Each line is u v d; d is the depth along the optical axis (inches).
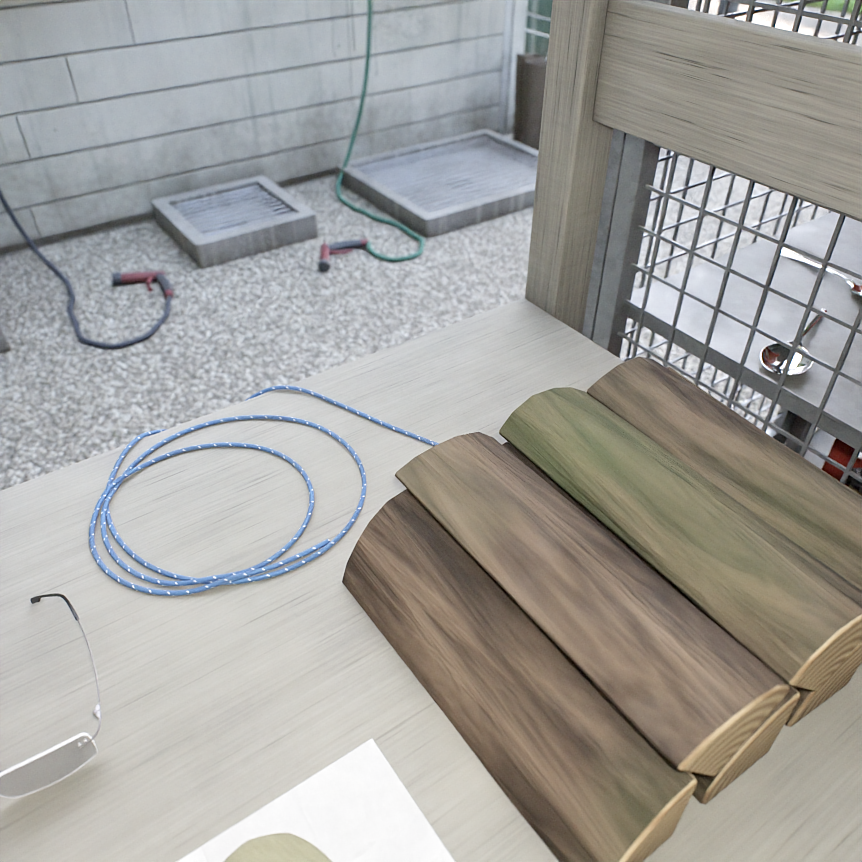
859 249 43.88
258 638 19.50
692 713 13.99
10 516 22.84
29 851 15.51
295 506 23.20
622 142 34.05
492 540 17.61
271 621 19.91
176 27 93.75
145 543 22.01
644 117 25.26
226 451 25.17
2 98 87.24
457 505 18.56
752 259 42.88
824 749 17.23
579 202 29.14
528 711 16.05
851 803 16.29
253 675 18.67
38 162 92.81
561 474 19.83
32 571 21.20
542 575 16.68
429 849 15.54
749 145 22.51
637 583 16.48
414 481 19.52
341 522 22.68
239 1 96.33
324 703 18.09
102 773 16.76
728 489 19.47
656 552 17.64
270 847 15.48
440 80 119.28
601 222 36.88
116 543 22.01
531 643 16.67
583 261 31.16
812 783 16.62
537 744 15.75
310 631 19.67
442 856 15.44
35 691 18.32
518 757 15.99
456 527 18.20
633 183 34.36
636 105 25.35
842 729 17.60
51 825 15.90
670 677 14.57
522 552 17.22
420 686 18.44
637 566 17.01
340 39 106.46
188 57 96.31
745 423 21.11
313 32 103.77
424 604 18.42
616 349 40.35
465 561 18.43
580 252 30.74
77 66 89.82
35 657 19.05
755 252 43.56
